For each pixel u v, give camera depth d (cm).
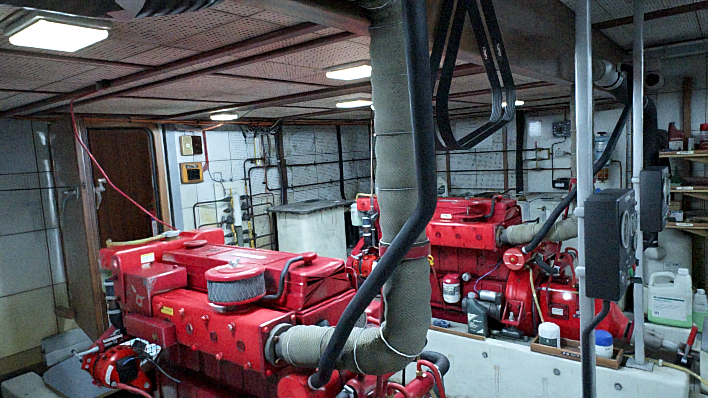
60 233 255.9
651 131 329.4
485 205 264.2
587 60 118.9
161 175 299.7
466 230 254.5
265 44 108.1
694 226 318.8
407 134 90.9
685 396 189.6
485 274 265.2
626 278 115.1
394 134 90.8
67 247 246.6
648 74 350.6
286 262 137.5
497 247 247.3
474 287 260.3
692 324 247.2
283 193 379.5
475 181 472.4
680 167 367.7
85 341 262.3
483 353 240.5
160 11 45.3
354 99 243.1
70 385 223.0
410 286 93.5
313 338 112.6
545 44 177.2
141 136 395.7
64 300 258.4
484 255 264.2
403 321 94.2
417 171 78.9
